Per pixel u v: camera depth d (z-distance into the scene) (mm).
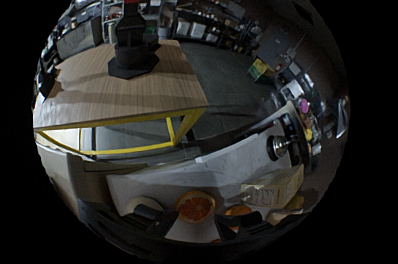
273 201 61
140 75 290
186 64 386
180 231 71
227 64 2293
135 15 161
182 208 103
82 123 159
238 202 124
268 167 185
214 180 147
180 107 270
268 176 135
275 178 104
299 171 76
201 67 1837
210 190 135
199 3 1736
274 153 204
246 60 3145
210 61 2090
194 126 1146
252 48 3644
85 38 981
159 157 859
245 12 1997
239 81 2013
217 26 2308
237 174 162
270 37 2573
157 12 1746
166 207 100
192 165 157
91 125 189
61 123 106
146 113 234
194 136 1081
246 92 1872
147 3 1362
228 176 156
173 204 107
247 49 3526
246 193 122
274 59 2792
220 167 164
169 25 1994
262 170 177
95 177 77
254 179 153
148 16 1679
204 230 78
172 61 373
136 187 106
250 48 3637
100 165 109
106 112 196
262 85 2422
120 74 259
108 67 258
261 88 2279
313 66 1199
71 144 486
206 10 1979
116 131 839
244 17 2195
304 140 365
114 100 220
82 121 154
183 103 280
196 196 119
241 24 2487
